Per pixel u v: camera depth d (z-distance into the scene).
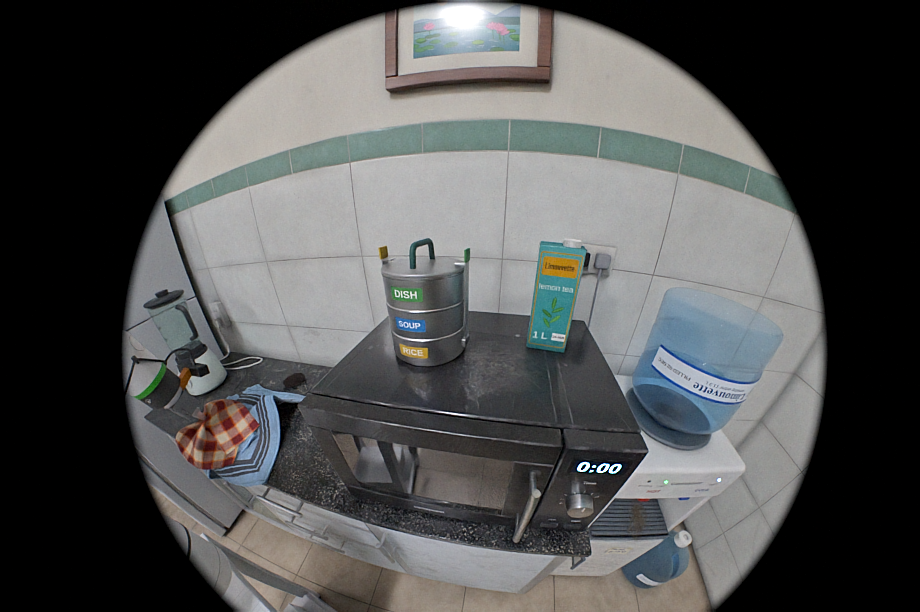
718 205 0.430
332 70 0.391
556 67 0.357
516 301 0.656
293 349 0.891
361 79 0.404
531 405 0.331
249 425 0.578
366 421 0.306
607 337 0.669
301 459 0.539
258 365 0.871
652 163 0.423
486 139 0.460
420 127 0.459
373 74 0.398
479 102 0.420
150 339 0.610
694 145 0.380
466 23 0.316
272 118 0.454
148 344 0.603
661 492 0.442
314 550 0.955
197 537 0.236
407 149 0.489
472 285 0.651
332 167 0.523
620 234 0.521
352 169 0.524
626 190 0.467
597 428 0.296
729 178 0.391
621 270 0.565
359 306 0.738
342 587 0.837
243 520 0.999
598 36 0.302
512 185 0.506
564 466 0.295
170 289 0.670
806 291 0.458
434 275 0.320
